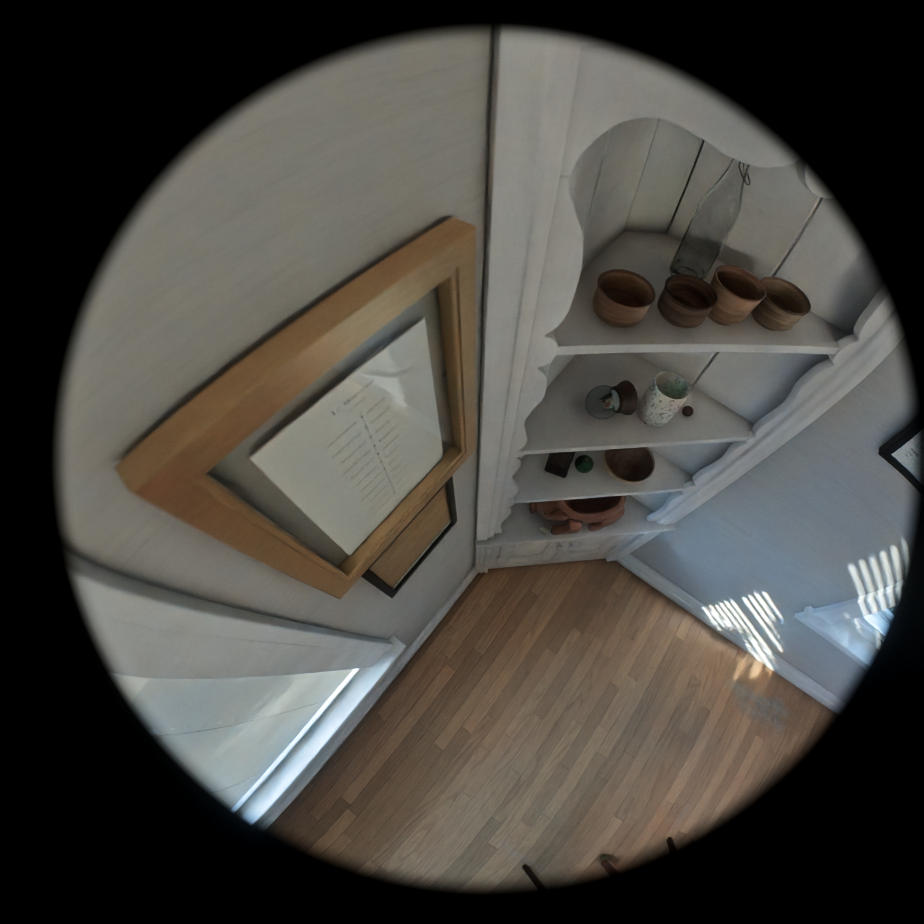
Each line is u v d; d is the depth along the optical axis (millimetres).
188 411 219
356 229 263
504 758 1571
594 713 1669
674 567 1719
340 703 1091
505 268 413
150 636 282
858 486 835
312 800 1440
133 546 246
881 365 623
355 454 410
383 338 361
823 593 1175
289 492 353
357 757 1544
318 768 1457
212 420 217
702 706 1682
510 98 266
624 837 1406
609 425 893
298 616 549
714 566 1504
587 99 283
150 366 197
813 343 605
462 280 348
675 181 636
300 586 503
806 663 1547
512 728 1632
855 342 589
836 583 1102
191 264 185
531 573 1971
